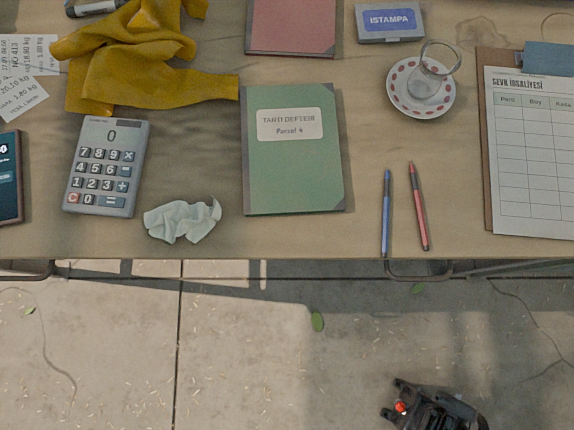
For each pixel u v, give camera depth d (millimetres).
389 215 553
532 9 644
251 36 610
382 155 576
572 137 579
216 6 641
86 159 555
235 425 1158
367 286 1263
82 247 539
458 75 611
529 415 1167
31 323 1228
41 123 586
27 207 553
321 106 580
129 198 541
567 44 597
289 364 1202
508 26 635
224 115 591
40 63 603
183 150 576
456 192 562
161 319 1234
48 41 614
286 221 550
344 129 586
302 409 1170
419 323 1234
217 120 589
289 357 1207
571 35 632
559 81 603
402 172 569
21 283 1259
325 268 1277
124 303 1246
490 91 598
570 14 642
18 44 601
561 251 541
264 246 541
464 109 596
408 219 552
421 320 1237
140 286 1259
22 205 547
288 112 577
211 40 625
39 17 635
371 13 622
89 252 537
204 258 539
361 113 593
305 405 1173
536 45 599
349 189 562
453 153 577
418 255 539
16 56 597
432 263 1274
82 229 546
